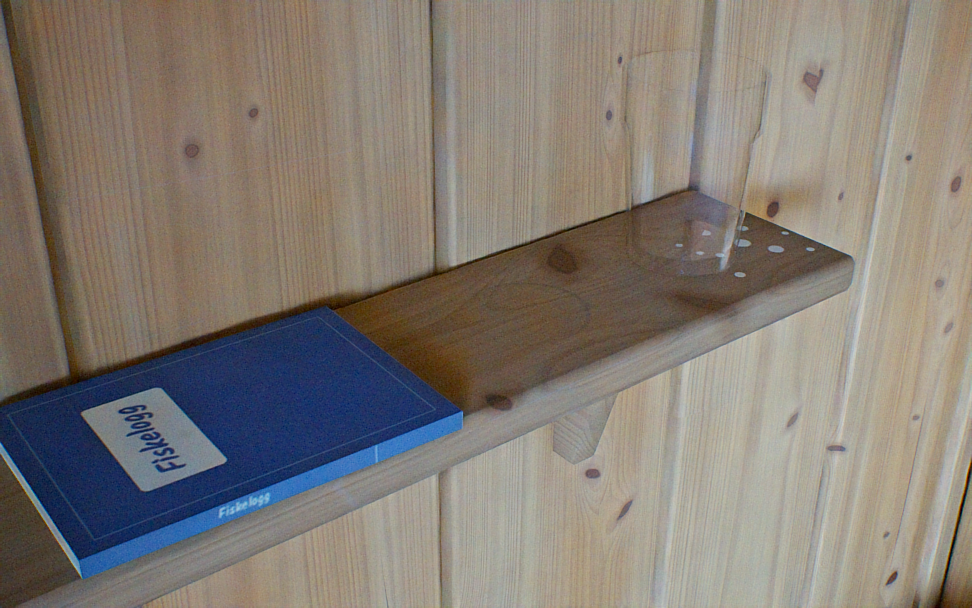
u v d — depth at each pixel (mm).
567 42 584
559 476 711
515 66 569
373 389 475
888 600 1081
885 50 759
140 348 500
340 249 546
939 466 1048
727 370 779
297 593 612
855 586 1026
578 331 533
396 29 521
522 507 700
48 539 406
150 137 467
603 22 593
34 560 396
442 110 558
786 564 932
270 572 595
